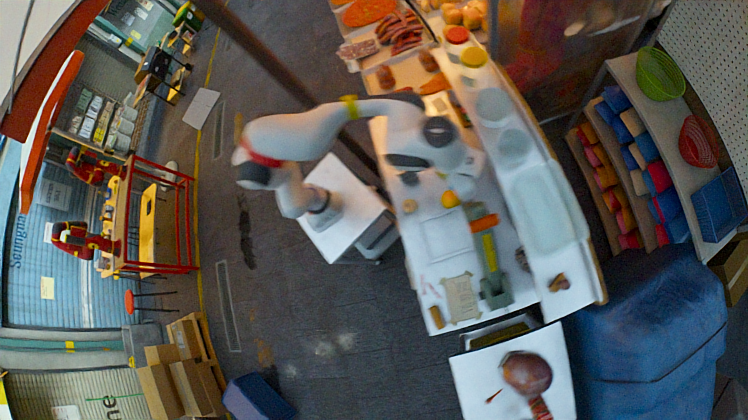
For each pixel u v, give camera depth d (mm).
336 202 1214
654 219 894
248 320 2163
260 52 721
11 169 1210
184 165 3232
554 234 599
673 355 378
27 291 1208
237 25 603
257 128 539
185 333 2076
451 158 505
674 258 603
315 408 1715
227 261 2435
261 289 2197
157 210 3285
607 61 837
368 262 1634
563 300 542
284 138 535
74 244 1318
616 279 848
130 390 2049
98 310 2205
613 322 620
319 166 1363
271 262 2231
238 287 2300
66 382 1199
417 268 979
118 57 3446
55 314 1512
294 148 538
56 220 1959
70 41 784
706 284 390
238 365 2074
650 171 839
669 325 428
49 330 1317
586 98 1138
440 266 951
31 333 1029
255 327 2117
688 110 610
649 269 694
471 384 858
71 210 2245
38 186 1725
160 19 4700
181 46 5111
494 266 734
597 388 624
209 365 2026
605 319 648
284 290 2111
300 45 2955
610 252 1303
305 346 1906
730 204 427
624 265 966
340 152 2272
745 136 287
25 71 477
